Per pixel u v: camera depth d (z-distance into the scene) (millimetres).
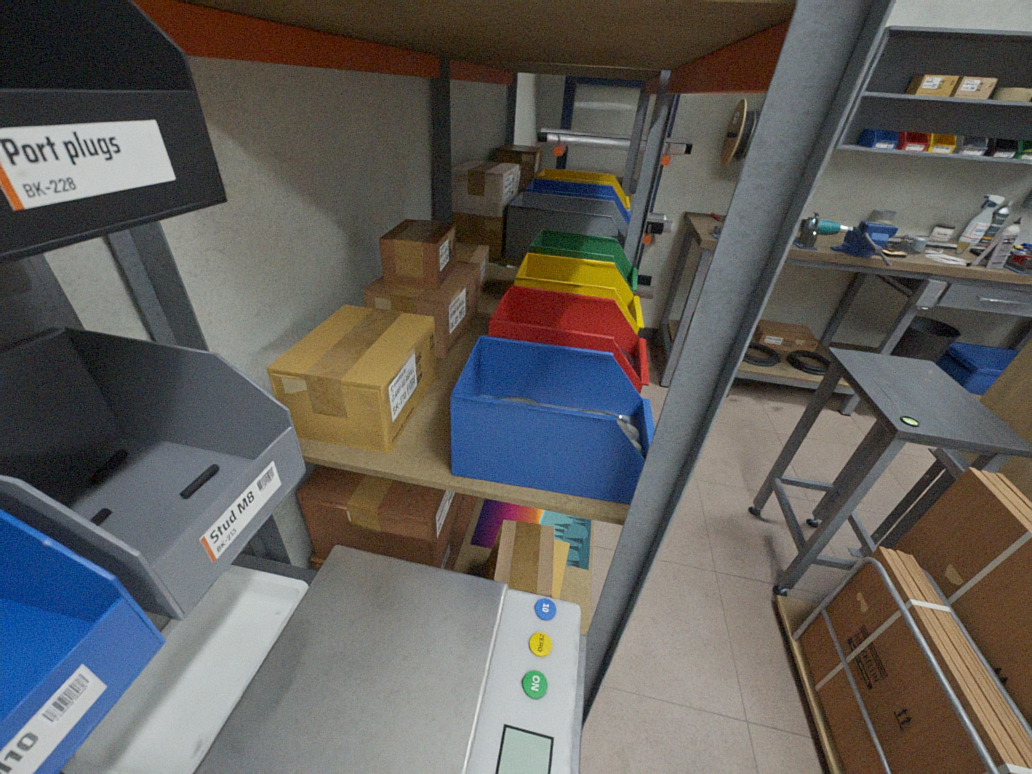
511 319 800
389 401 551
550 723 395
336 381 525
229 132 507
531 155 1598
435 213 1201
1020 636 881
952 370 2522
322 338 602
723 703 1298
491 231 1236
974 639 970
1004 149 2089
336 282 777
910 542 1181
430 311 739
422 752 360
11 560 242
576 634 462
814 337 2729
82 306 387
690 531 1808
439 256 743
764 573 1665
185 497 353
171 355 342
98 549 246
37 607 279
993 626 935
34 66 238
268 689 391
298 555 802
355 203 796
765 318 2950
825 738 1189
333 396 539
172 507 349
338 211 747
